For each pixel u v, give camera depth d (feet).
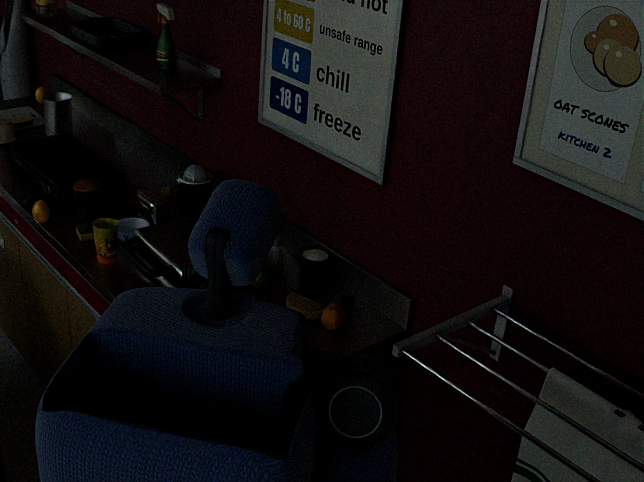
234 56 9.096
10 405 10.864
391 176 7.613
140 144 11.186
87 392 4.089
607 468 5.640
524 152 6.330
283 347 3.955
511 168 6.514
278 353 3.906
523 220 6.546
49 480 3.647
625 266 5.908
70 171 9.952
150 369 4.031
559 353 6.576
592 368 6.064
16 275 10.567
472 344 6.769
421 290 7.669
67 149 10.569
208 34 9.395
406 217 7.590
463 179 6.938
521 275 6.697
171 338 3.939
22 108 12.406
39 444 3.589
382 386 4.179
